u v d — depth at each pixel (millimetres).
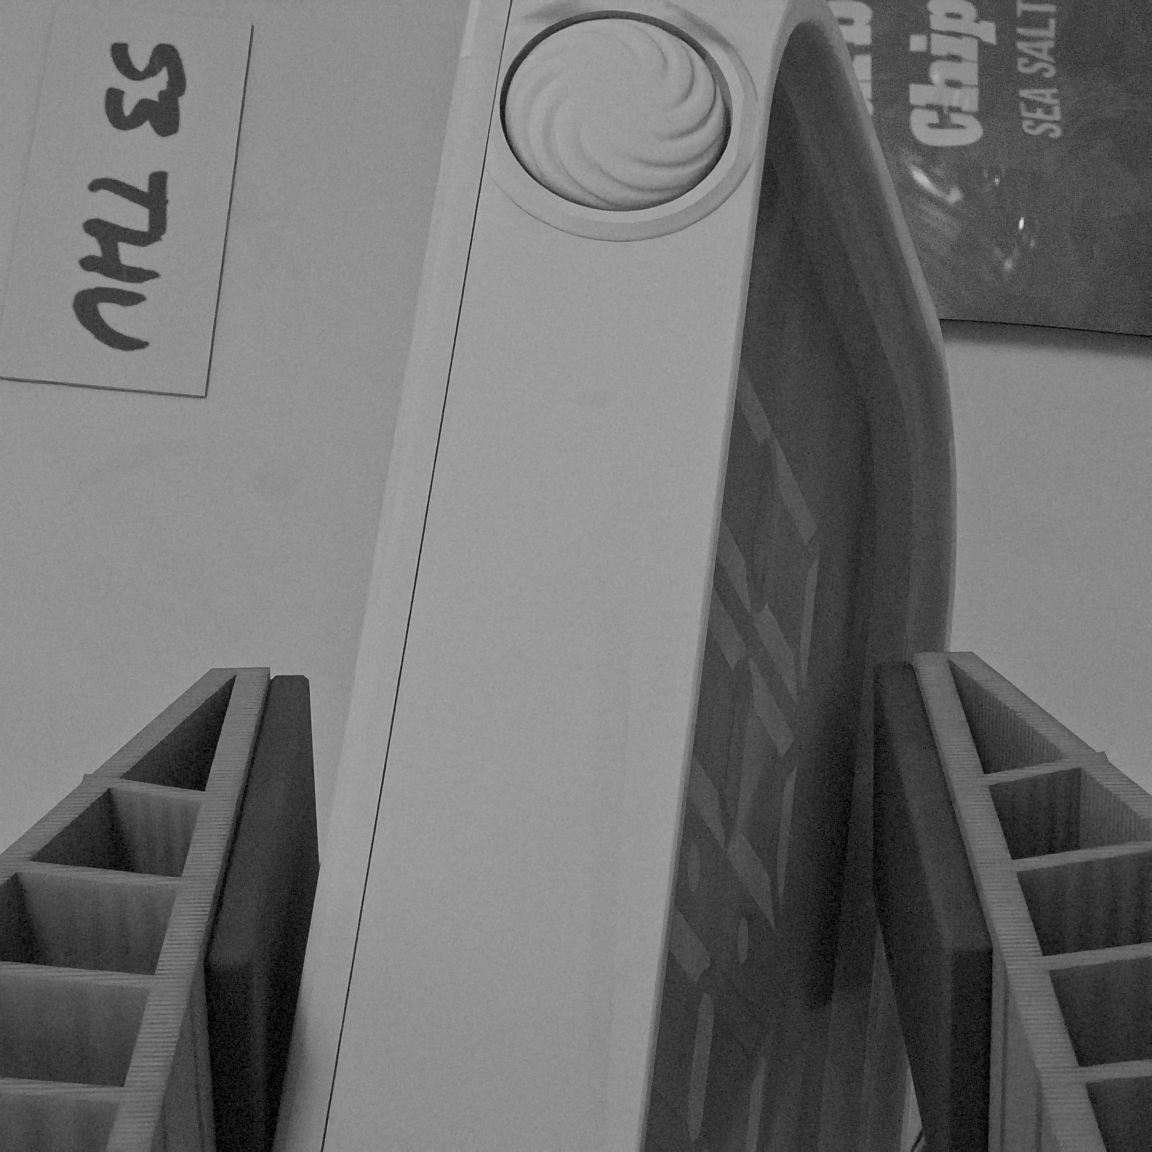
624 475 147
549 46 156
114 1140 115
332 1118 134
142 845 146
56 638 424
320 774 417
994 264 465
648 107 154
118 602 428
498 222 153
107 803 146
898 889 150
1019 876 135
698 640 144
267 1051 136
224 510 437
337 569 434
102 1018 127
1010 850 145
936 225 467
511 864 139
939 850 139
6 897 137
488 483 147
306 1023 136
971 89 481
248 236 463
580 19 158
